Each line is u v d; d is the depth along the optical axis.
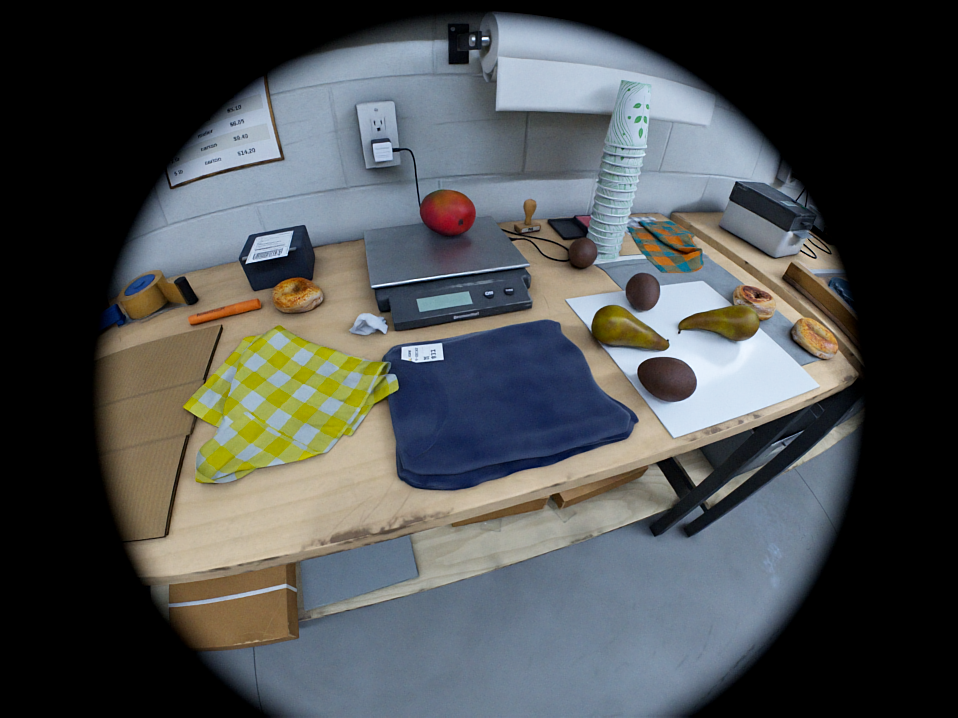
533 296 0.620
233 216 0.649
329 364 0.483
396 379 0.445
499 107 0.517
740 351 0.529
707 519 1.090
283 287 0.577
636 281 0.565
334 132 0.599
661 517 1.143
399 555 0.956
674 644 0.963
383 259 0.617
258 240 0.614
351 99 0.564
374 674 0.914
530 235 0.792
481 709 0.862
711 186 0.917
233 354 0.488
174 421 0.411
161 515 0.326
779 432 0.673
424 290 0.567
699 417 0.437
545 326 0.534
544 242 0.769
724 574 1.100
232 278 0.664
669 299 0.622
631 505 1.079
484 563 0.960
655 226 0.857
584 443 0.395
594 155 0.774
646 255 0.740
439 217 0.624
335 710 0.838
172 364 0.483
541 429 0.411
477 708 0.864
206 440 0.403
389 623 1.012
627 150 0.549
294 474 0.377
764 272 0.731
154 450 0.380
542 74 0.491
